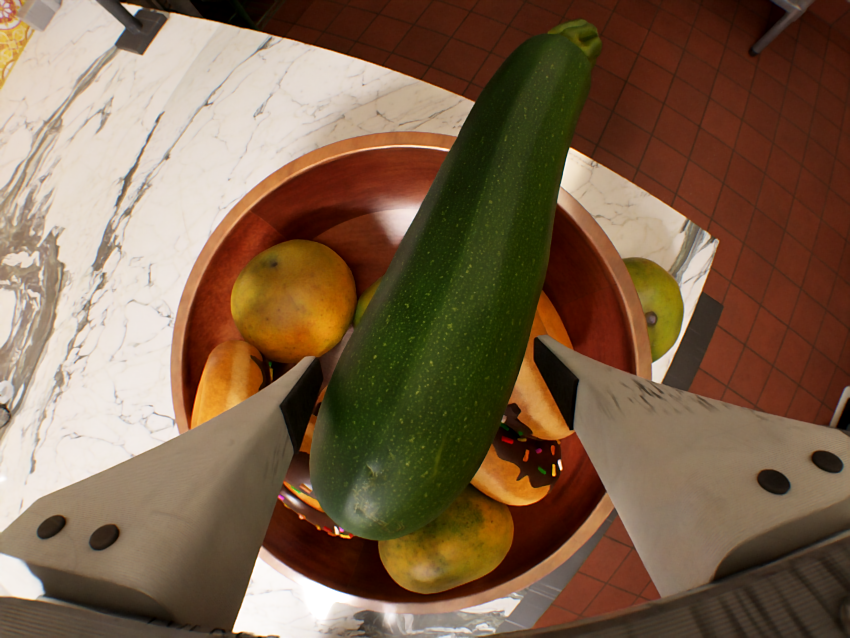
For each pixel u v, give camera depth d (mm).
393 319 96
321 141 315
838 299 993
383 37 1208
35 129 366
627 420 59
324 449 93
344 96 316
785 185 1037
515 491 178
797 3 784
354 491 87
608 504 188
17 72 383
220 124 328
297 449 83
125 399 324
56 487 332
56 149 357
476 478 181
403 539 176
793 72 1044
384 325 97
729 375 1035
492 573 205
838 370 980
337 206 254
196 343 231
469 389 90
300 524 239
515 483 177
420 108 308
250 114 325
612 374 76
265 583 301
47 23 379
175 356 218
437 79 1178
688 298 279
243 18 958
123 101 347
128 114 344
